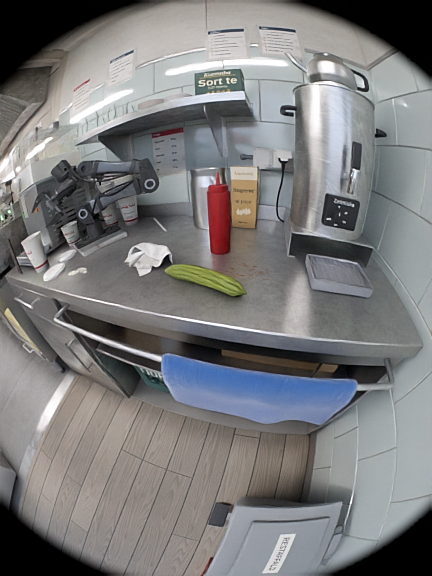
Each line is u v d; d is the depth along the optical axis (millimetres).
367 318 306
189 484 641
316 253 510
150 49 286
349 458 386
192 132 591
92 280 440
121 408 969
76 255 580
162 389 944
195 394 361
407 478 103
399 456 182
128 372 903
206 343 396
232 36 229
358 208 355
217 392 329
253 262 471
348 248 541
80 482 509
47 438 667
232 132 566
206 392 340
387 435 273
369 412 407
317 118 278
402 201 353
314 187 391
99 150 681
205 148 628
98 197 538
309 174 384
